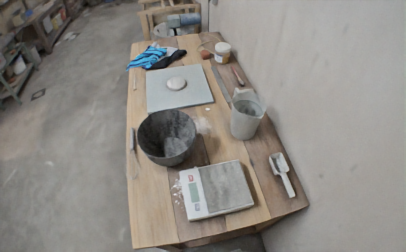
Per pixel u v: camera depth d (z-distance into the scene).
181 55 1.264
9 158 1.731
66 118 2.078
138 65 1.207
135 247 0.625
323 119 0.580
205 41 1.393
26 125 2.023
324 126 0.581
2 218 1.320
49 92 2.374
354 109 0.443
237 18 1.080
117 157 1.792
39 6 3.051
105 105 2.185
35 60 2.751
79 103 2.216
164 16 1.973
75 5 4.053
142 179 0.780
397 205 0.325
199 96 1.025
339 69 0.465
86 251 1.282
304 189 0.752
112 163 1.754
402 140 0.308
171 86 1.039
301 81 0.656
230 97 1.039
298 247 0.837
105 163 1.752
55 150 1.819
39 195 1.518
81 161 1.756
